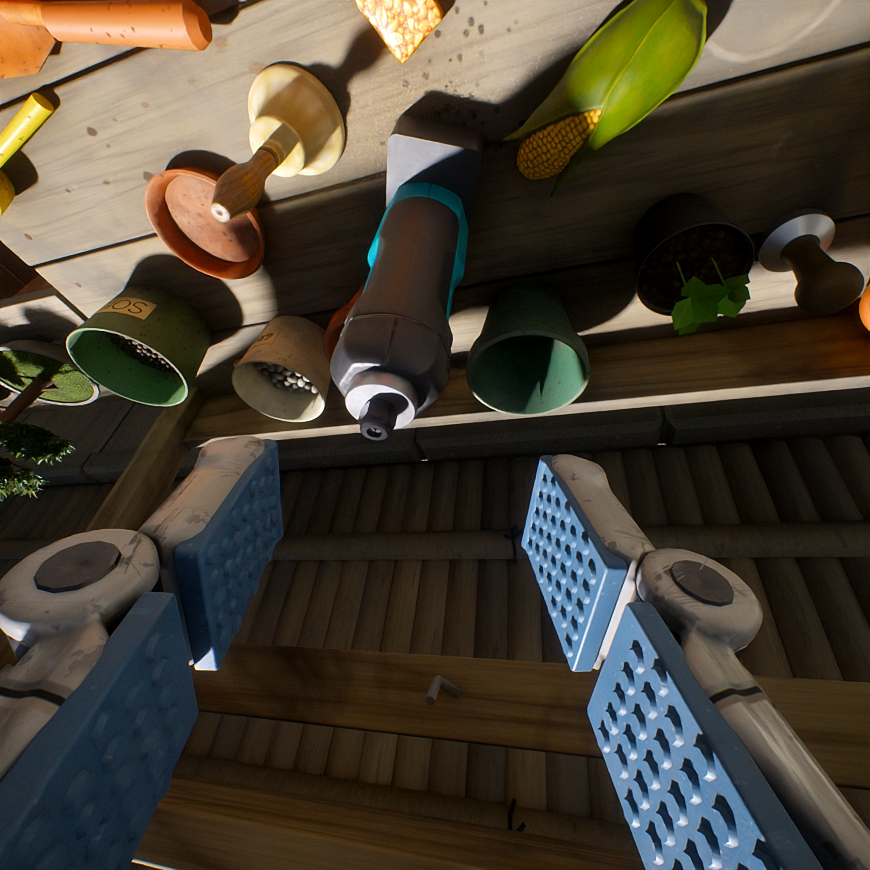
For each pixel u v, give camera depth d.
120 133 0.401
